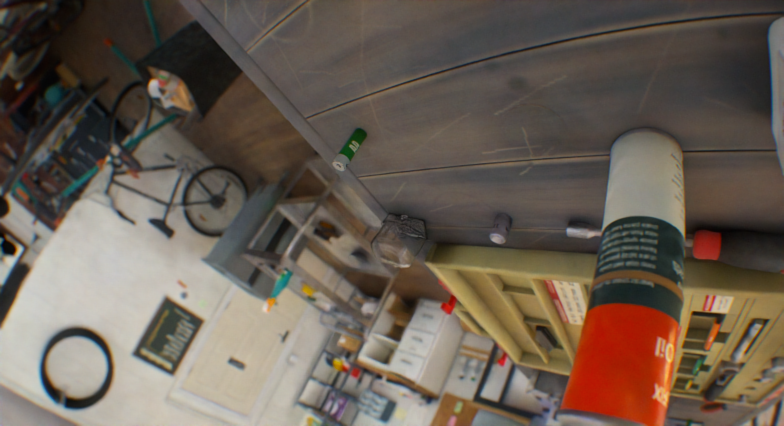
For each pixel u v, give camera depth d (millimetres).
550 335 588
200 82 1258
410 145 353
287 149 2332
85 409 2222
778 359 277
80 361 2247
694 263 277
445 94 278
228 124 2391
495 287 492
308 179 2576
